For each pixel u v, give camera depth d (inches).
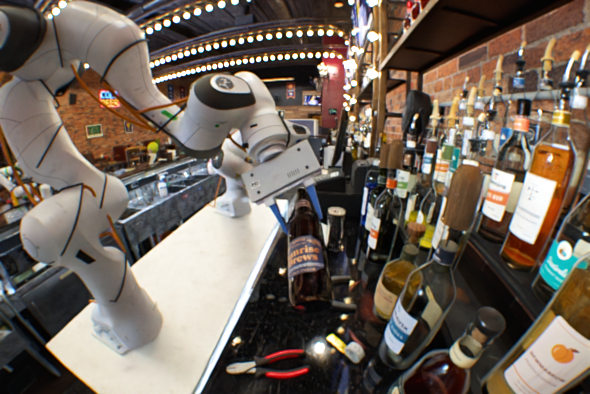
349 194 35.00
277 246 27.79
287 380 11.39
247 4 193.95
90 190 10.39
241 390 10.44
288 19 158.14
